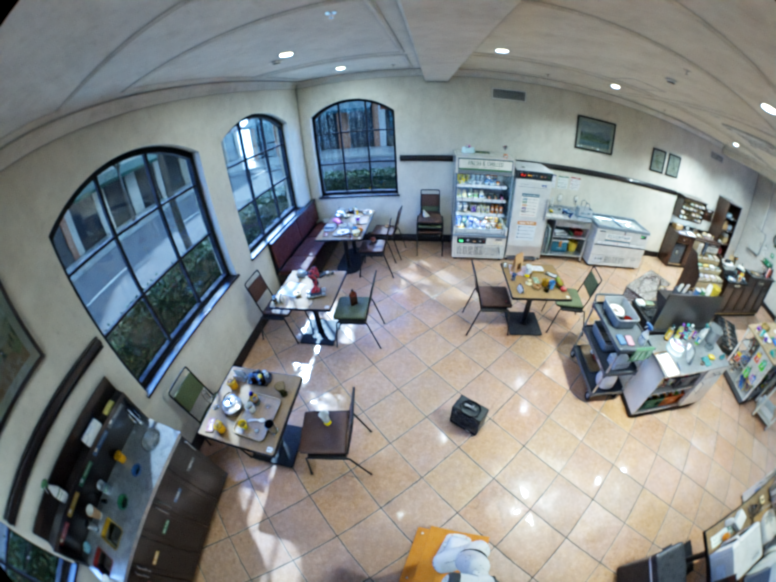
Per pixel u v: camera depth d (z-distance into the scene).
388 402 2.888
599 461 2.074
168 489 1.365
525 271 3.288
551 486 1.996
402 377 3.138
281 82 3.442
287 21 1.030
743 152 2.293
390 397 2.937
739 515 0.571
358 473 2.279
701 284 3.030
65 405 0.954
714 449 1.645
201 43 0.931
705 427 1.914
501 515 1.871
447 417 2.709
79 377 1.121
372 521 1.920
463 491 2.093
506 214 4.746
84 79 0.515
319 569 1.554
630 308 2.402
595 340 2.693
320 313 4.061
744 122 0.904
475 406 2.465
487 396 2.865
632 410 2.308
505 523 1.807
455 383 3.032
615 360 2.185
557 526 1.685
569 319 3.689
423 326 3.768
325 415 2.206
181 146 2.056
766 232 2.938
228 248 3.025
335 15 1.078
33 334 0.765
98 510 0.876
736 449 1.465
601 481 1.907
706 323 2.115
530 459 2.247
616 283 4.305
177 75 1.341
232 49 1.254
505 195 4.754
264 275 3.878
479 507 1.958
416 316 3.928
